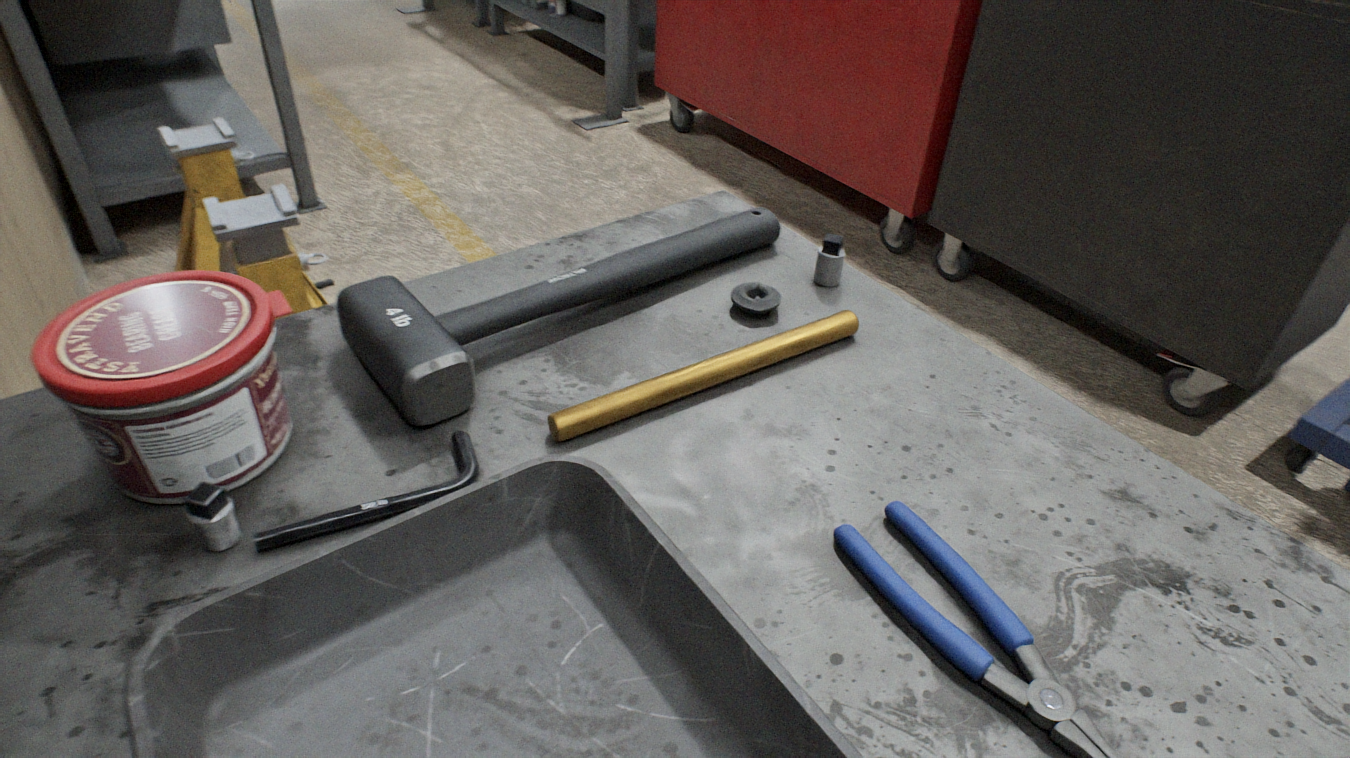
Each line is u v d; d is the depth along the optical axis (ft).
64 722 1.199
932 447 1.742
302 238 8.240
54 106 6.998
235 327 1.497
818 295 2.215
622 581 1.406
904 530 1.525
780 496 1.613
